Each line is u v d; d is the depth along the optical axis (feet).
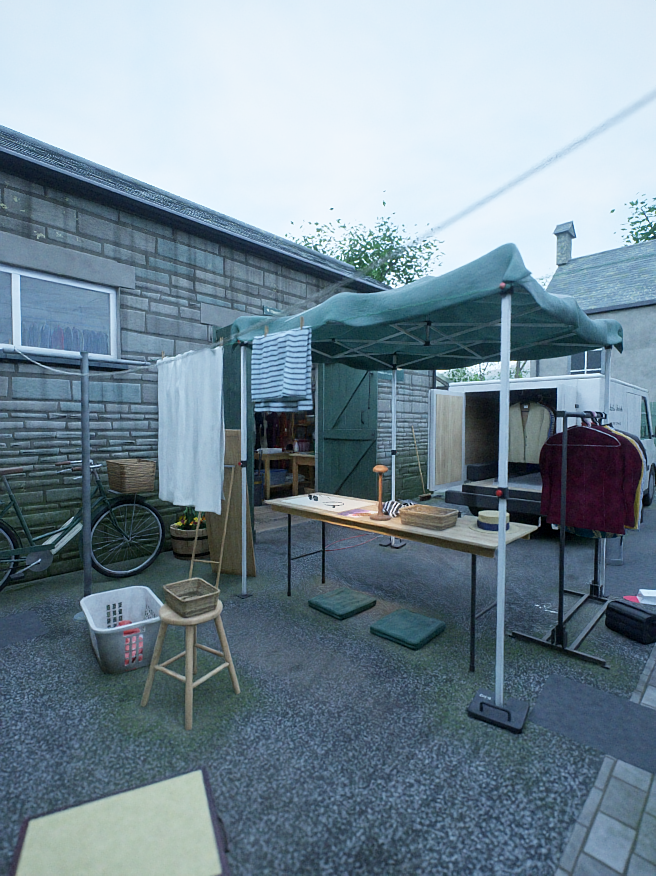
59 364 12.513
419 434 26.198
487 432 21.426
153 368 14.451
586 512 9.686
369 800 5.126
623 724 6.439
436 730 6.300
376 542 16.246
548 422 17.098
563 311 7.697
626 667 7.953
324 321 8.584
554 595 11.284
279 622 9.695
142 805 4.188
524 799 5.148
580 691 7.230
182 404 9.237
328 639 8.941
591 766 5.649
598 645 8.741
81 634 9.111
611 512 9.366
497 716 6.468
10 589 11.545
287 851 4.512
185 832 3.914
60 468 12.602
